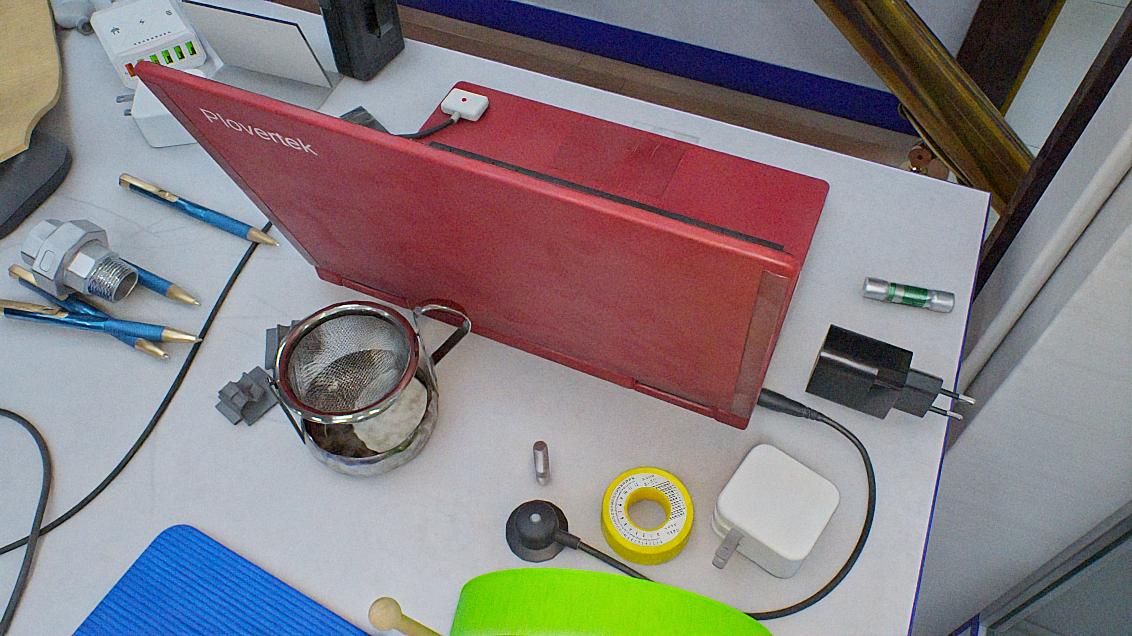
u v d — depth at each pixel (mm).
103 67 667
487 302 442
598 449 460
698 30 1784
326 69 661
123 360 500
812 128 1784
